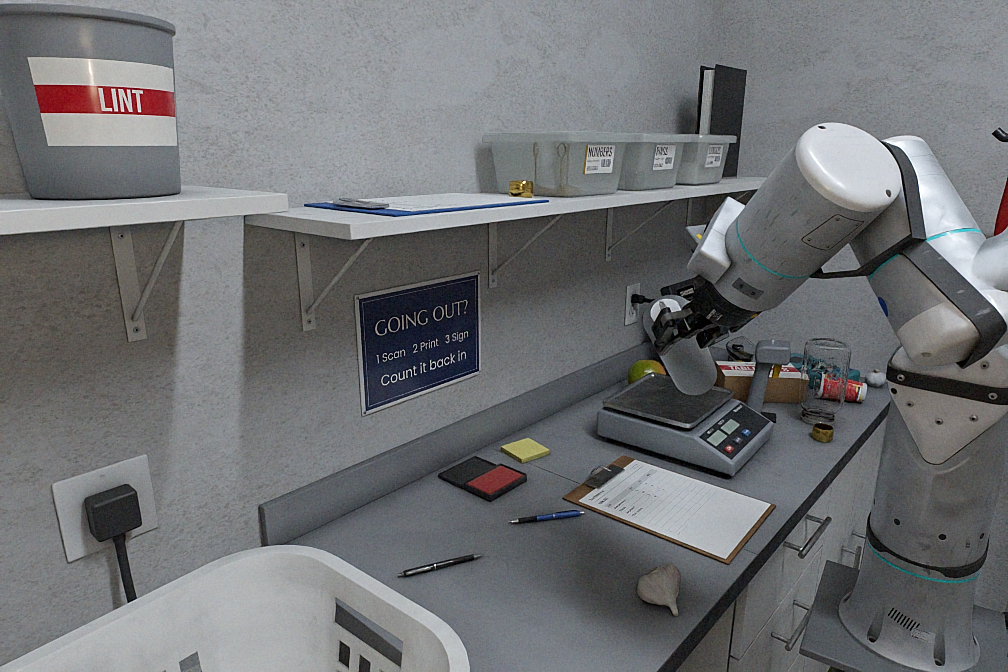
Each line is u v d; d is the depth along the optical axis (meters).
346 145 1.070
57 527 0.853
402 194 1.175
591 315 1.713
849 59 1.750
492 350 1.441
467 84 1.242
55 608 0.869
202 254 0.928
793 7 1.813
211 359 0.966
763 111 1.922
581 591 0.983
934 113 1.651
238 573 0.744
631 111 1.676
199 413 0.968
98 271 0.834
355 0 1.033
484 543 1.101
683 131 1.898
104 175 0.636
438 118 1.204
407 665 0.662
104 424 0.873
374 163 1.117
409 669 0.660
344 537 1.119
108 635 0.645
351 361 1.159
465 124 1.257
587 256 1.649
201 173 0.906
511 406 1.496
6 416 0.788
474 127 1.276
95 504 0.846
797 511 1.205
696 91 1.911
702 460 1.328
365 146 1.098
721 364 1.780
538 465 1.370
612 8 1.536
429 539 1.113
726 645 1.187
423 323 1.265
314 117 1.018
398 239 1.187
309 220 0.851
